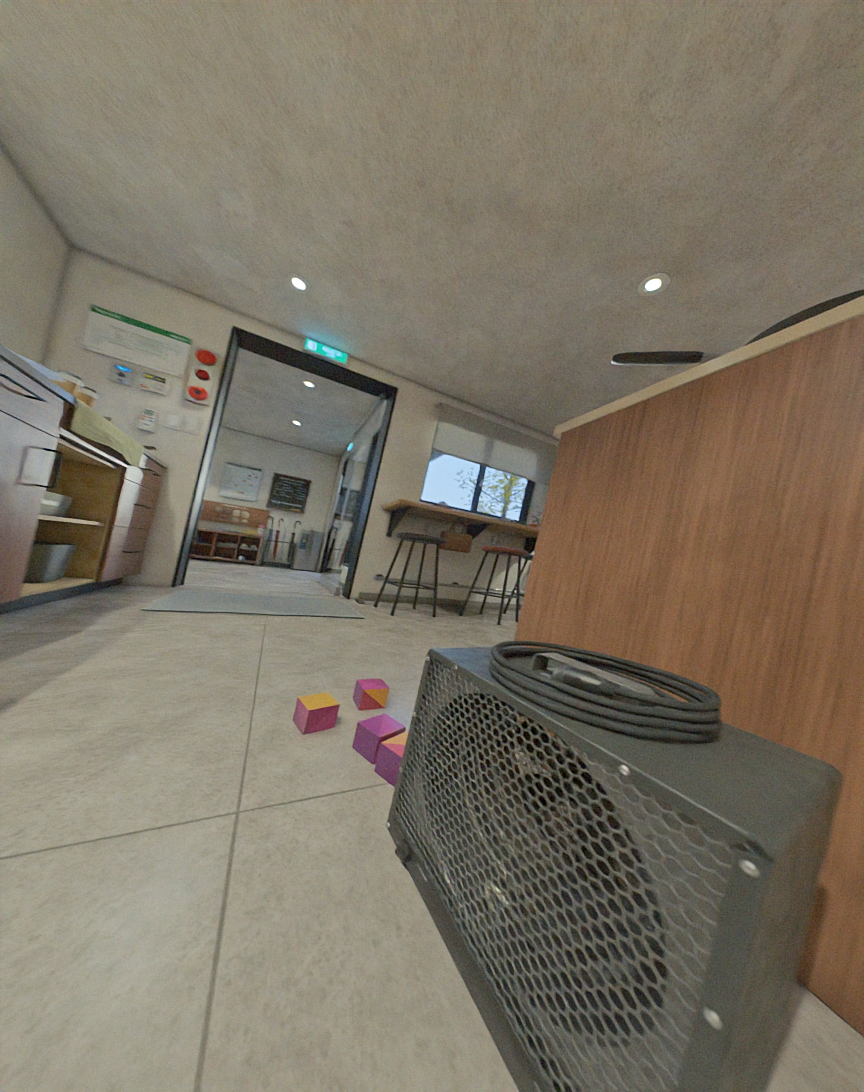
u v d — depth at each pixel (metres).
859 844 0.275
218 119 1.042
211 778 0.442
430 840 0.337
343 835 0.379
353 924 0.289
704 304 1.475
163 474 1.837
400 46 0.847
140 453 1.472
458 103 0.937
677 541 0.449
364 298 1.691
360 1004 0.239
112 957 0.247
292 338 2.051
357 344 2.068
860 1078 0.233
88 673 0.699
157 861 0.322
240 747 0.516
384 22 0.812
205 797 0.409
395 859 0.357
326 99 0.964
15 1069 0.192
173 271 1.675
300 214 1.306
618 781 0.194
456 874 0.313
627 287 1.440
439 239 1.335
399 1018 0.234
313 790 0.444
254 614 1.458
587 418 0.638
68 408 0.991
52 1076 0.191
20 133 1.151
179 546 1.900
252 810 0.398
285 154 1.112
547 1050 0.197
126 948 0.253
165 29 0.869
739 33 0.763
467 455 2.601
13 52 0.950
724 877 0.156
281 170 1.161
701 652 0.399
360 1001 0.240
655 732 0.223
